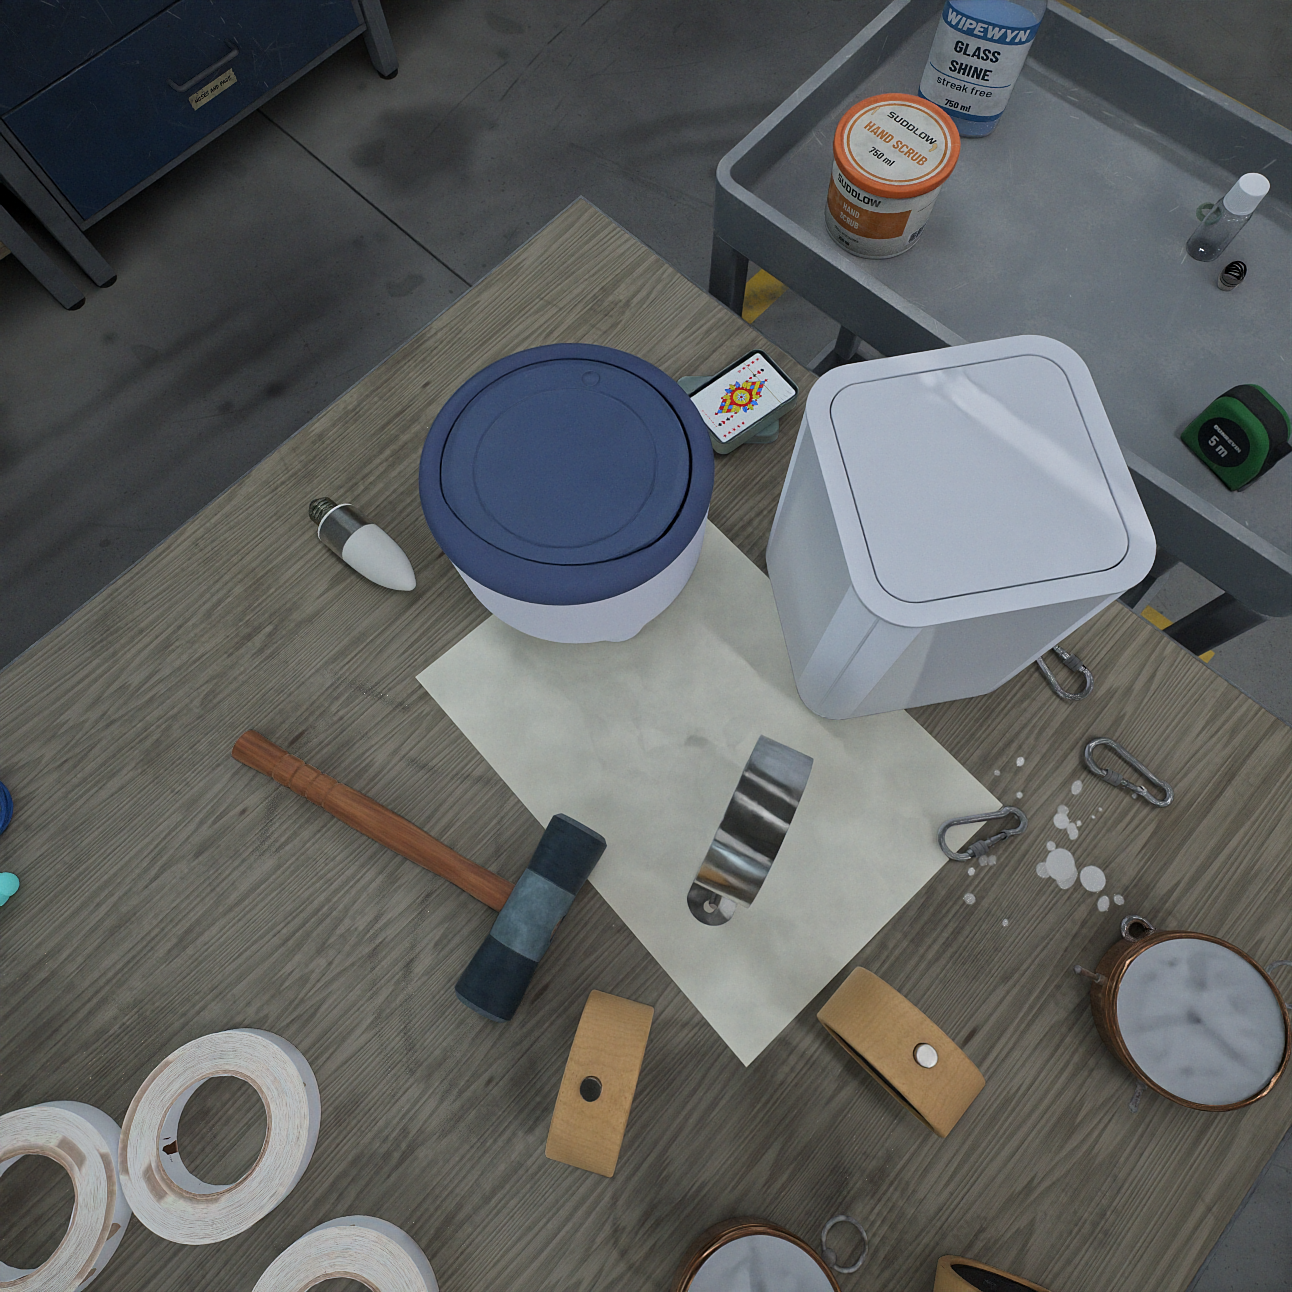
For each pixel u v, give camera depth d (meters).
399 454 0.844
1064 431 0.569
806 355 1.818
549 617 0.669
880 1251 0.637
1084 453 0.564
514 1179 0.653
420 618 0.791
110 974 0.701
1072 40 0.963
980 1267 0.629
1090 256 0.925
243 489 0.833
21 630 1.647
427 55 2.083
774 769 0.574
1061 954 0.697
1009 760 0.745
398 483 0.834
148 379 1.814
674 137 2.001
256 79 1.832
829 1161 0.654
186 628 0.790
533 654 0.778
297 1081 0.653
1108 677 0.767
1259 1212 1.338
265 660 0.780
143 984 0.698
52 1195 0.654
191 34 1.688
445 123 2.019
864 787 0.738
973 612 0.530
